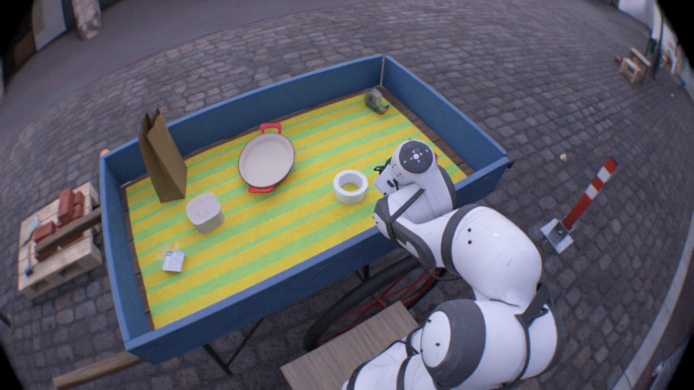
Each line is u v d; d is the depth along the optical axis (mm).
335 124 1398
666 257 1687
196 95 2579
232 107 1250
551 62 3332
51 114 2597
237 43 3157
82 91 2799
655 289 1529
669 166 2384
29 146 2290
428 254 528
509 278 372
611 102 2968
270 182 1191
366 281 963
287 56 2953
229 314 783
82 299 1459
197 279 960
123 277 829
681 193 2142
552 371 1319
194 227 1073
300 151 1296
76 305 1432
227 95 2566
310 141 1331
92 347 1302
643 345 1293
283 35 3255
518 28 3912
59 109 2636
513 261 372
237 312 798
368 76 1514
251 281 968
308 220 1106
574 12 5524
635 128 2707
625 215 1935
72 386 706
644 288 1553
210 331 799
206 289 943
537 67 3170
